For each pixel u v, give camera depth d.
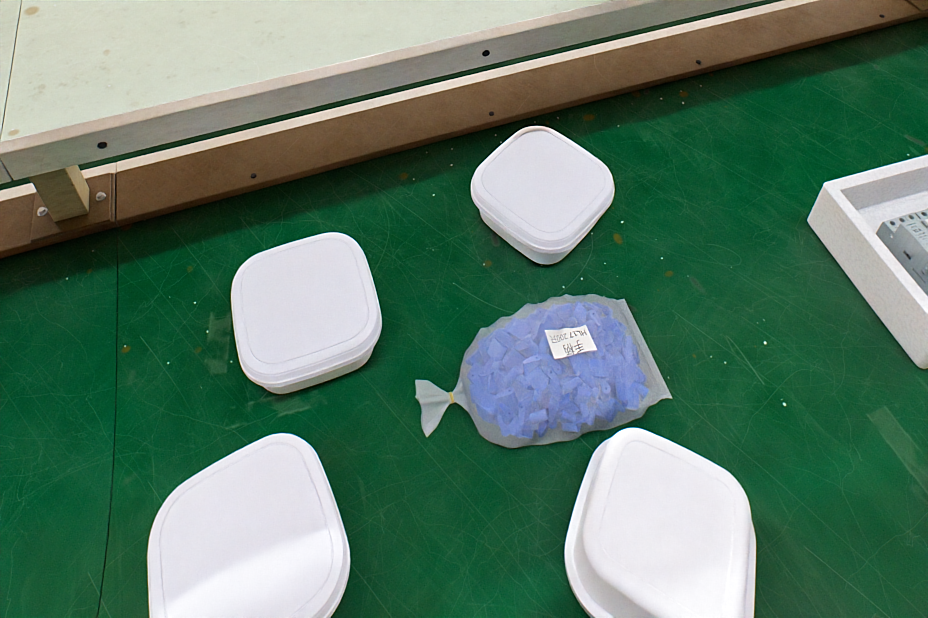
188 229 0.980
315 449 0.787
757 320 0.886
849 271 0.920
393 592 0.702
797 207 0.999
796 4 1.286
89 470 0.778
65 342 0.873
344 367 0.824
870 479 0.770
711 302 0.902
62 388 0.836
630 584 0.645
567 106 1.127
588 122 1.107
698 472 0.708
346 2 0.785
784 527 0.739
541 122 1.107
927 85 1.160
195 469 0.775
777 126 1.101
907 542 0.739
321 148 1.060
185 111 0.676
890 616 0.706
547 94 1.132
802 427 0.801
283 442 0.728
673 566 0.656
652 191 1.018
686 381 0.835
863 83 1.163
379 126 1.088
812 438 0.794
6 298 0.914
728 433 0.796
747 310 0.895
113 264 0.944
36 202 0.994
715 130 1.096
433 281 0.923
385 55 0.724
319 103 0.721
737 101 1.137
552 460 0.778
